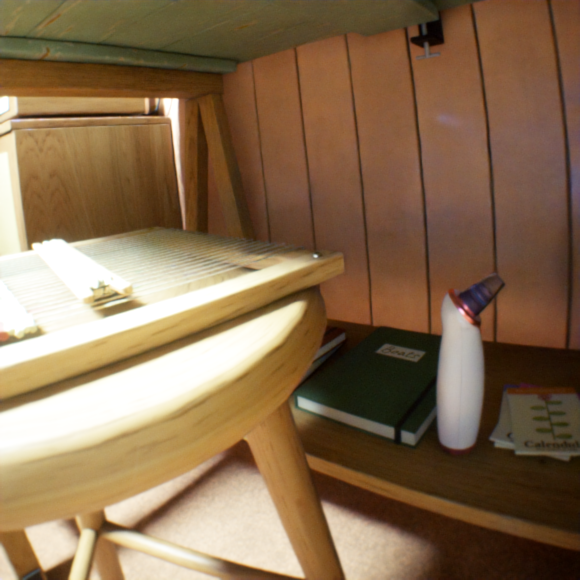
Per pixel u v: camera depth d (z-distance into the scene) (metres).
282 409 0.243
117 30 0.594
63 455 0.096
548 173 0.595
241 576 0.290
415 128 0.727
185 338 0.163
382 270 0.792
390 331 0.602
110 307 0.206
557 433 0.329
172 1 0.514
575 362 0.453
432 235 0.725
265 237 0.968
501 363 0.492
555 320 0.600
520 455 0.324
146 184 1.063
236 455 0.710
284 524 0.249
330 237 0.860
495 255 0.668
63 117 0.963
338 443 0.392
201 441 0.116
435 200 0.716
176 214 1.133
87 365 0.135
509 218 0.639
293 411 0.460
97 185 0.953
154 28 0.612
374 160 0.782
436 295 0.728
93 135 0.951
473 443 0.342
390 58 0.741
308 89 0.858
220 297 0.176
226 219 0.875
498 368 0.482
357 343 0.620
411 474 0.331
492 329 0.667
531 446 0.322
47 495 0.090
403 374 0.476
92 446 0.100
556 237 0.594
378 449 0.374
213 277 0.250
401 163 0.749
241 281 0.195
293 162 0.899
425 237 0.736
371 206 0.795
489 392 0.435
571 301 0.585
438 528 0.485
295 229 0.913
